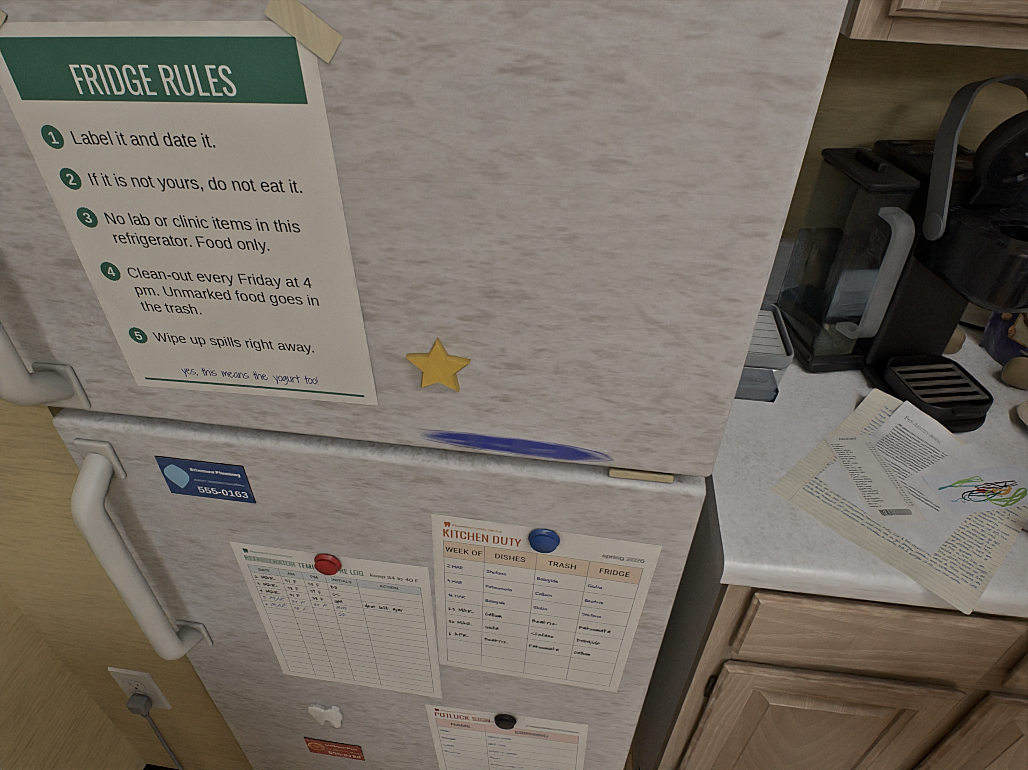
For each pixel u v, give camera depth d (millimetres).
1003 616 728
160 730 1152
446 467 567
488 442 539
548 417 515
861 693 826
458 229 425
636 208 400
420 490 590
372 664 805
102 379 556
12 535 811
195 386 545
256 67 377
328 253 448
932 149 884
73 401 570
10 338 541
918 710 834
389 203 420
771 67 342
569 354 475
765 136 364
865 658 777
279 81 380
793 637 769
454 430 538
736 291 426
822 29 328
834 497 779
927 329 929
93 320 516
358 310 474
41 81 398
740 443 853
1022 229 768
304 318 485
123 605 883
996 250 717
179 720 1110
